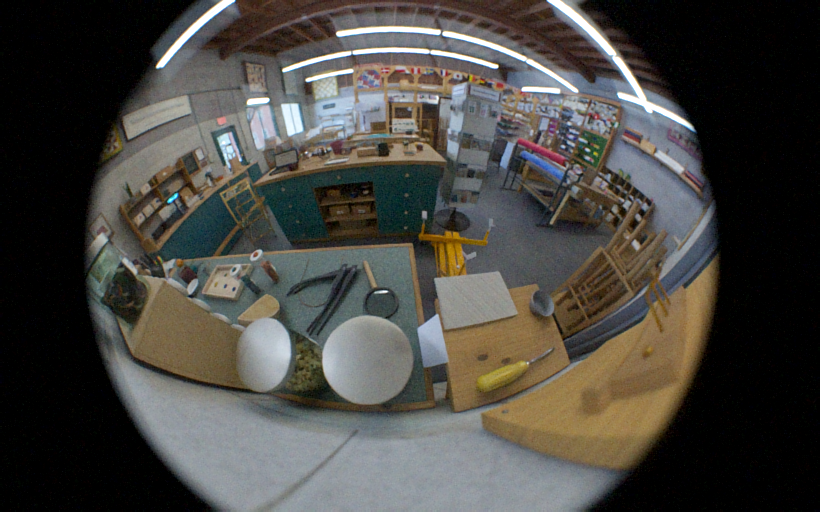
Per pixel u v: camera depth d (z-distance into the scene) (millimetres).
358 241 1833
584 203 3271
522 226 2097
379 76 5348
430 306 1311
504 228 2039
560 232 2062
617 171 1949
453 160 1446
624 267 575
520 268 1564
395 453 74
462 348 241
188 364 76
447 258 1067
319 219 1541
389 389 136
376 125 2649
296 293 394
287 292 394
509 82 4987
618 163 1820
